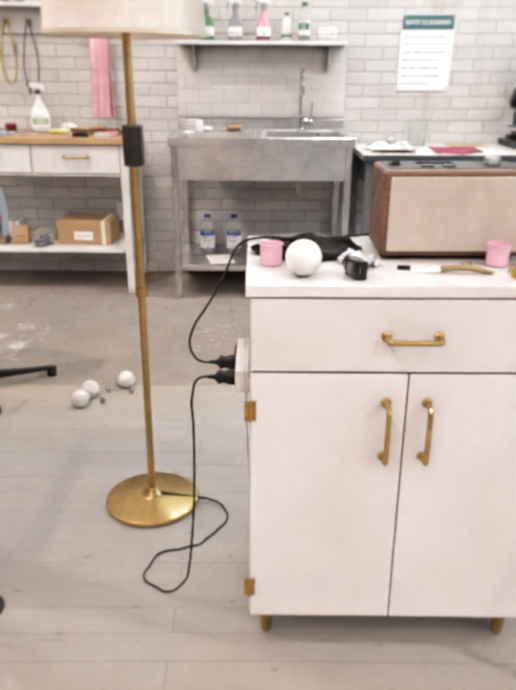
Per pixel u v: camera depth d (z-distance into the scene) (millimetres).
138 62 4141
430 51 4115
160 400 2790
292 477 1439
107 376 3007
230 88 4181
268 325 1319
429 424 1349
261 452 1418
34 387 2899
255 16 4053
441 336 1314
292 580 1534
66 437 2506
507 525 1481
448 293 1295
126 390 2876
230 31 3965
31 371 2953
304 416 1388
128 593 1763
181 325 3617
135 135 1737
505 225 1434
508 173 1401
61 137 3826
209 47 4101
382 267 1411
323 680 1518
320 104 4214
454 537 1493
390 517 1475
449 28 4072
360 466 1430
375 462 1426
